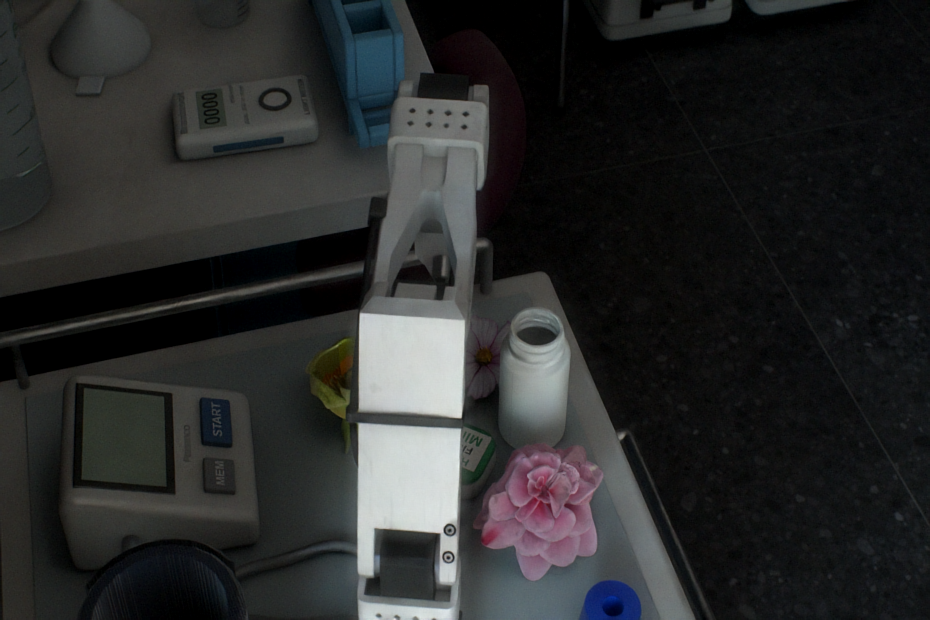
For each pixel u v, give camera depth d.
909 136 2.640
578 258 2.390
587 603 0.806
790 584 1.931
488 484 0.899
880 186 2.535
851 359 2.232
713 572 1.943
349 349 0.928
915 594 1.922
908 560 1.961
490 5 2.935
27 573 0.849
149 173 1.082
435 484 0.672
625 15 2.766
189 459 0.853
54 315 1.768
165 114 1.134
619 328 2.274
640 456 0.998
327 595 0.839
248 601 0.835
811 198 2.509
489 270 1.010
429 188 0.720
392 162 0.739
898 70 2.790
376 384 0.655
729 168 2.566
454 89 0.753
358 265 0.975
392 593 0.701
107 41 1.162
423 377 0.652
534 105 2.692
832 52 2.830
